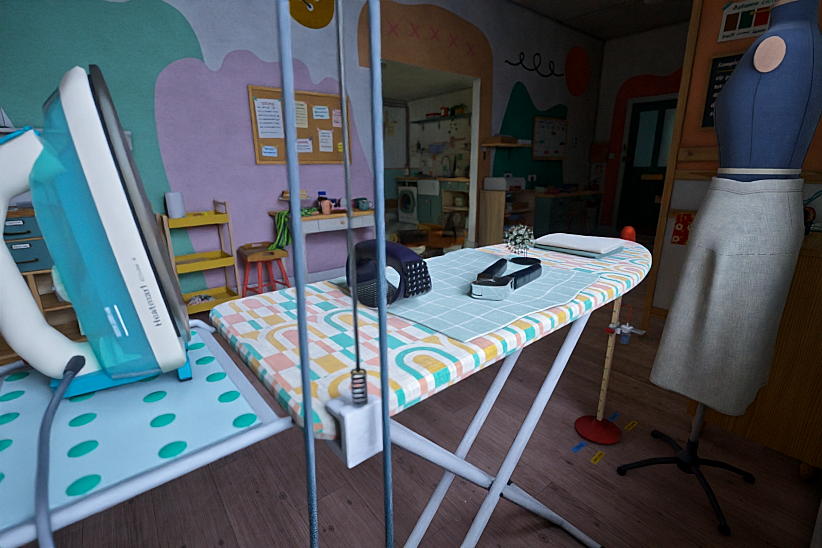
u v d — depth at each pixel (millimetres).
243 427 325
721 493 1299
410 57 3812
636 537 1151
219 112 2882
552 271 740
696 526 1181
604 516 1224
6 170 304
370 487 1349
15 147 306
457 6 4031
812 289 1219
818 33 891
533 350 2346
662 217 2277
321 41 3236
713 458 1458
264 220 3270
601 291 629
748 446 1516
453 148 7005
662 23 5153
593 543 1107
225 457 1492
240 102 2956
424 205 7041
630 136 5861
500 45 4541
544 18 4924
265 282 3378
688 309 1133
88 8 2307
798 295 1248
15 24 2131
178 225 2559
